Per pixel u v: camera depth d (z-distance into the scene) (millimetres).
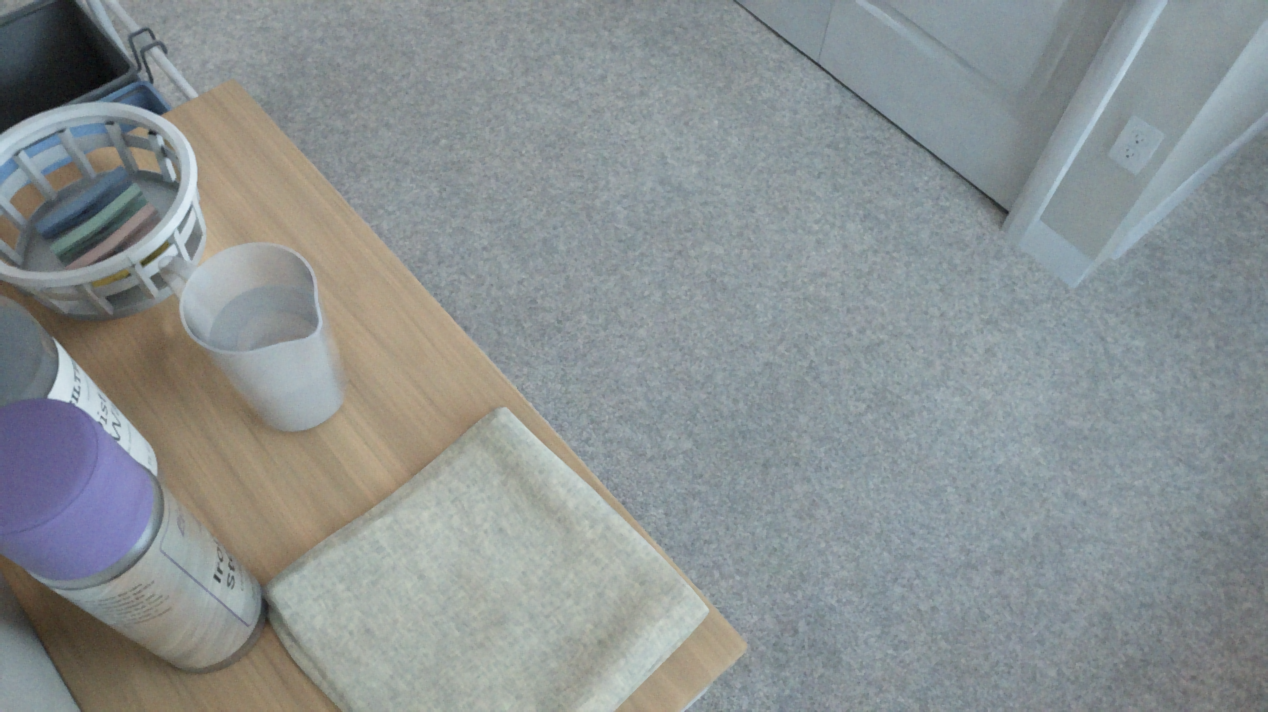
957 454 2020
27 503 412
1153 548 1932
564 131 2420
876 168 2387
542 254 2238
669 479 1977
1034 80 2056
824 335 2152
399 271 758
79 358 714
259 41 2543
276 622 622
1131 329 2180
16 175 740
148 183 789
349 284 751
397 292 748
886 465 2004
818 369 2110
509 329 2139
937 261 2257
